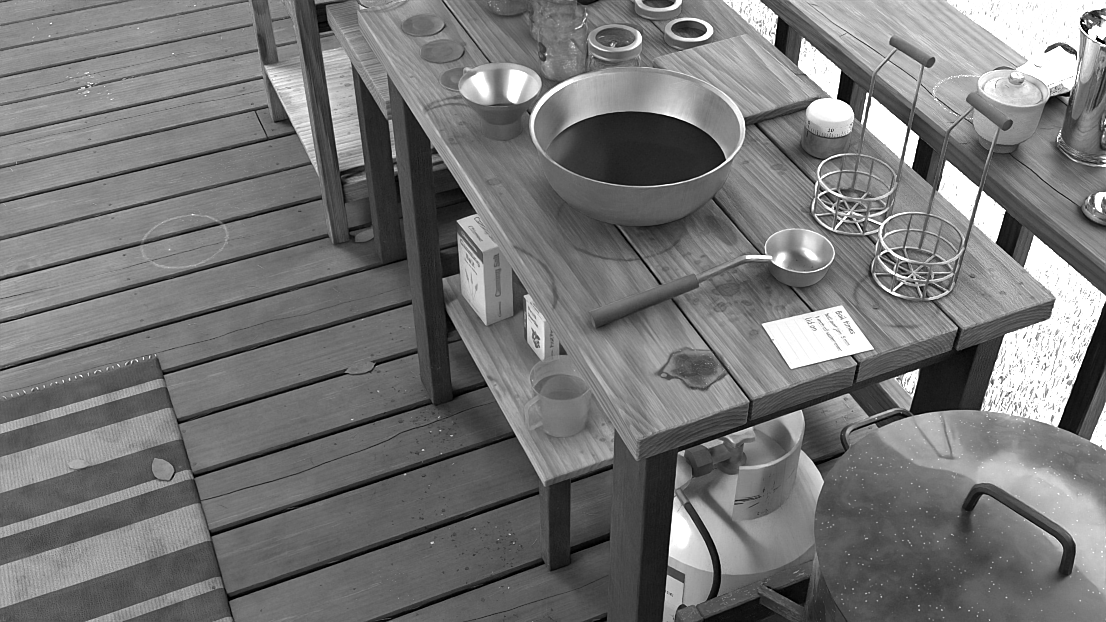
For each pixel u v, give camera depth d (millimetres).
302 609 2054
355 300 2631
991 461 1204
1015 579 1097
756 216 1536
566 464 1961
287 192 2917
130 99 3222
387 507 2214
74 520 2186
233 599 2074
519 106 1604
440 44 1848
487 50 1838
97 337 2548
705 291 1431
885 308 1408
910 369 1481
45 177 2966
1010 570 1104
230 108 3189
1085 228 1516
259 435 2344
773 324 1386
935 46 1842
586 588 2083
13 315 2600
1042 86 1608
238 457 2303
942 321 1391
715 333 1378
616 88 1599
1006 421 1263
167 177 2965
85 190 2928
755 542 1756
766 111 1683
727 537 1755
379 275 2692
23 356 2507
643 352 1355
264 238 2789
